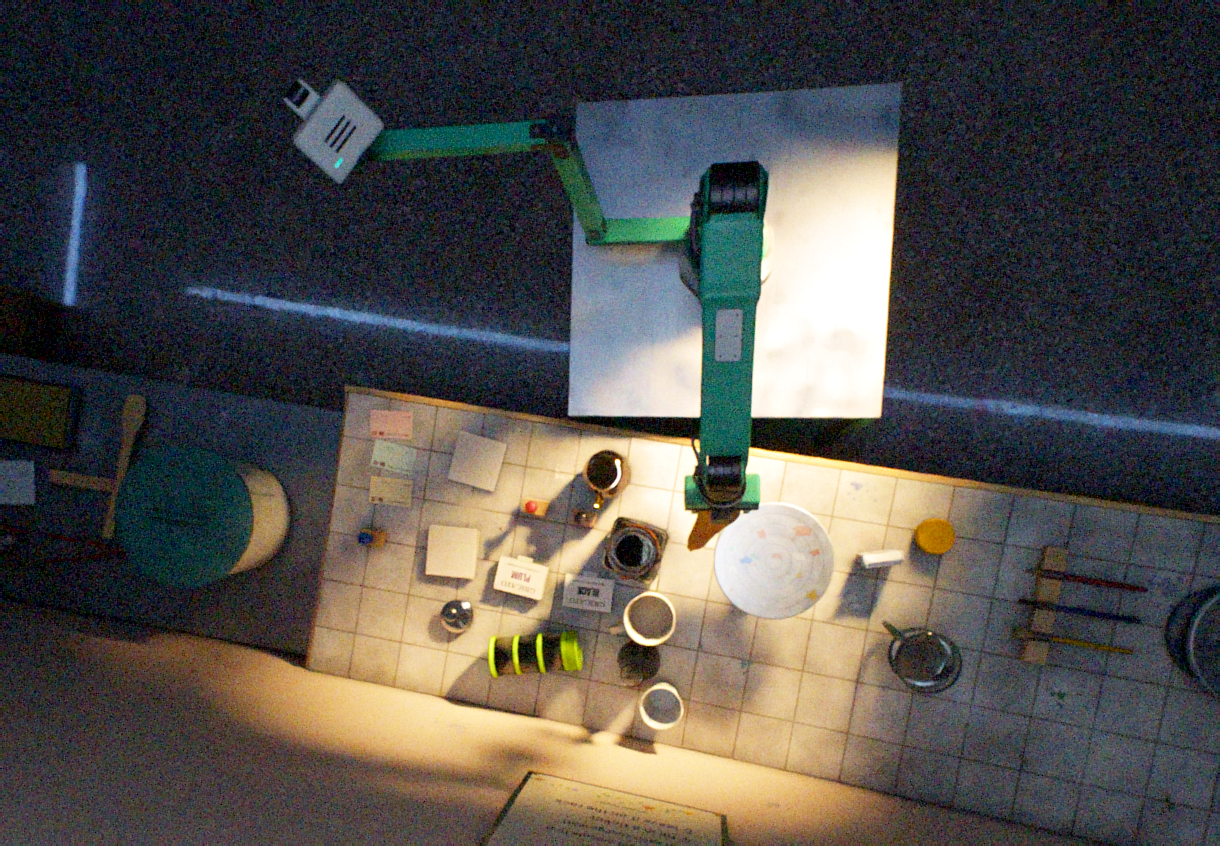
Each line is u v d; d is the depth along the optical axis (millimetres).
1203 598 1530
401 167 2664
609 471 1605
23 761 1166
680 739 1702
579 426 1706
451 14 2618
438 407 1751
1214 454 2345
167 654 1779
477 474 1737
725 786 1517
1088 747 1585
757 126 1590
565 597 1706
